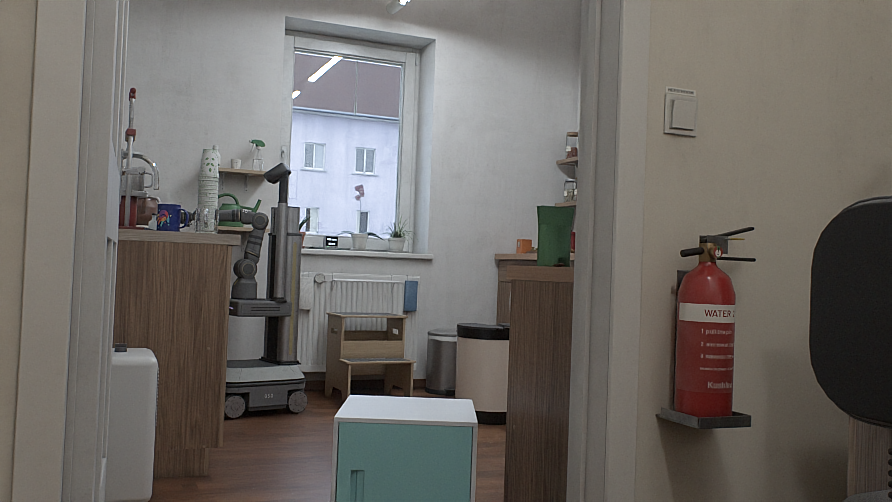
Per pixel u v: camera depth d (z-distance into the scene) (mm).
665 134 1694
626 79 1643
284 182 4260
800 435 1824
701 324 1593
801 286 1830
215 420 3002
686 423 1589
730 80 1759
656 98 1686
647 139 1677
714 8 1744
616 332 1628
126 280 2891
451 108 5485
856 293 1145
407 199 5637
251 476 3004
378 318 5131
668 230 1694
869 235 1130
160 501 2655
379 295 5135
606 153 1675
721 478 1740
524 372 2196
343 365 4637
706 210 1732
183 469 2958
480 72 5568
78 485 1400
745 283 1770
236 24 4955
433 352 5147
